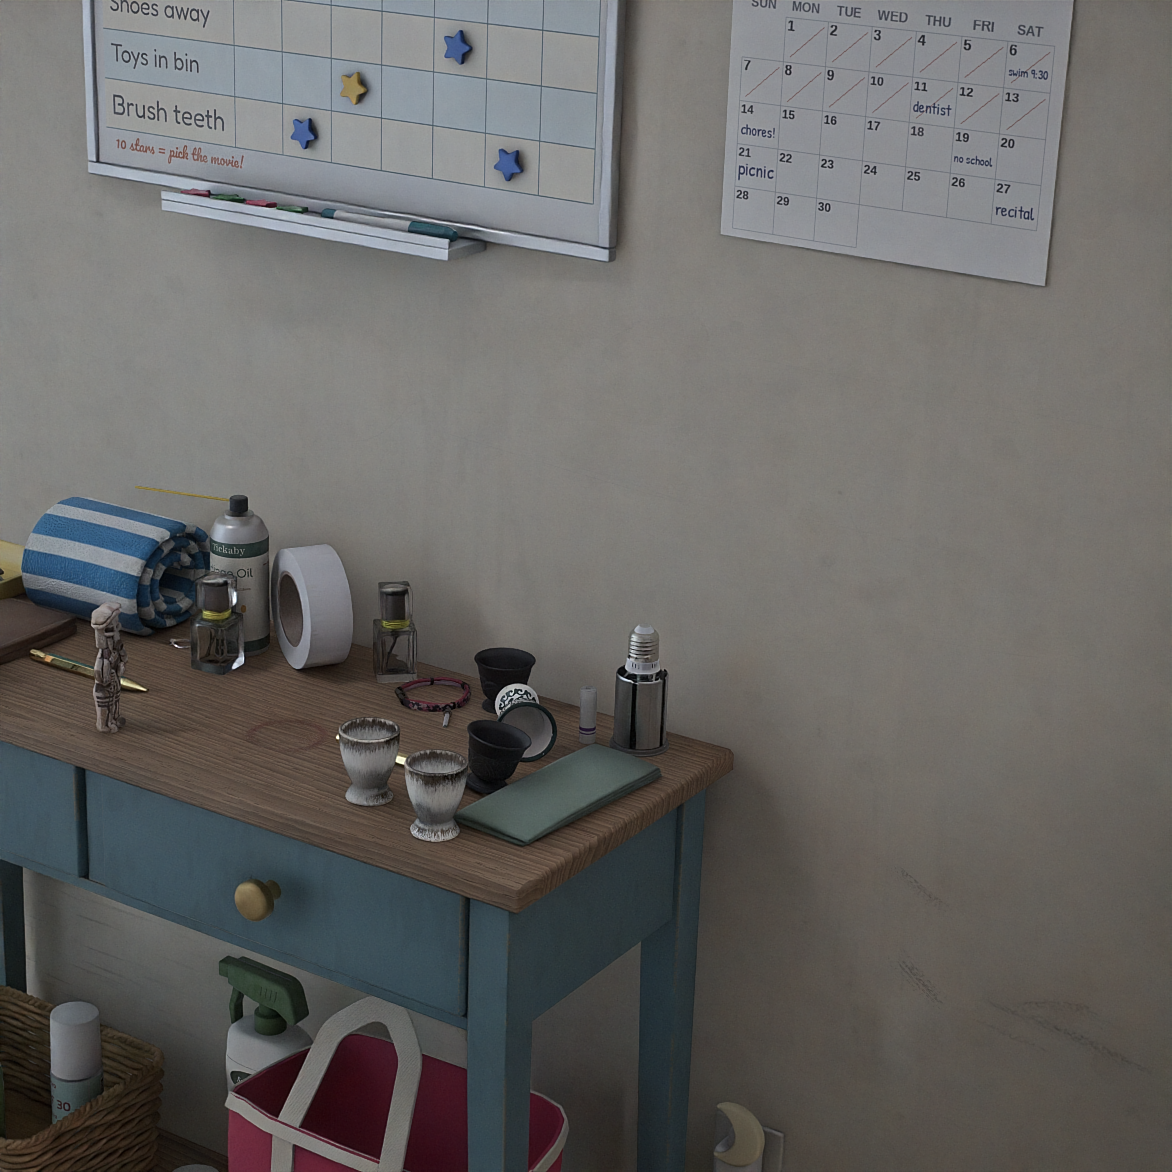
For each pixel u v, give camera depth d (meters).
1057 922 1.978
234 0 2.166
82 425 2.427
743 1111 2.161
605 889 1.992
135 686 2.148
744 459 2.020
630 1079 2.270
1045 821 1.959
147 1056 2.513
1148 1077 1.971
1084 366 1.835
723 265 1.981
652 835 2.042
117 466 2.416
